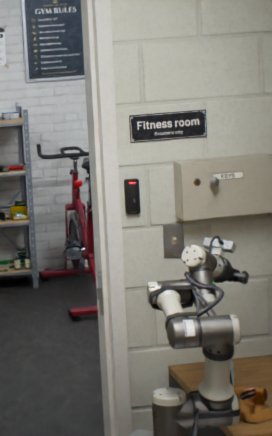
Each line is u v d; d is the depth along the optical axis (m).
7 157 8.127
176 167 3.544
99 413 5.322
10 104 8.099
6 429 5.190
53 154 7.737
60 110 8.151
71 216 7.962
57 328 6.835
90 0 3.533
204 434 3.285
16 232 8.195
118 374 3.613
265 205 3.545
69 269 8.110
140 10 3.523
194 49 3.558
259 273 3.659
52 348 6.425
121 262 3.579
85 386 5.725
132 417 3.646
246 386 3.390
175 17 3.540
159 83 3.553
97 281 3.779
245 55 3.583
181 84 3.563
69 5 8.073
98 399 5.518
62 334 6.698
